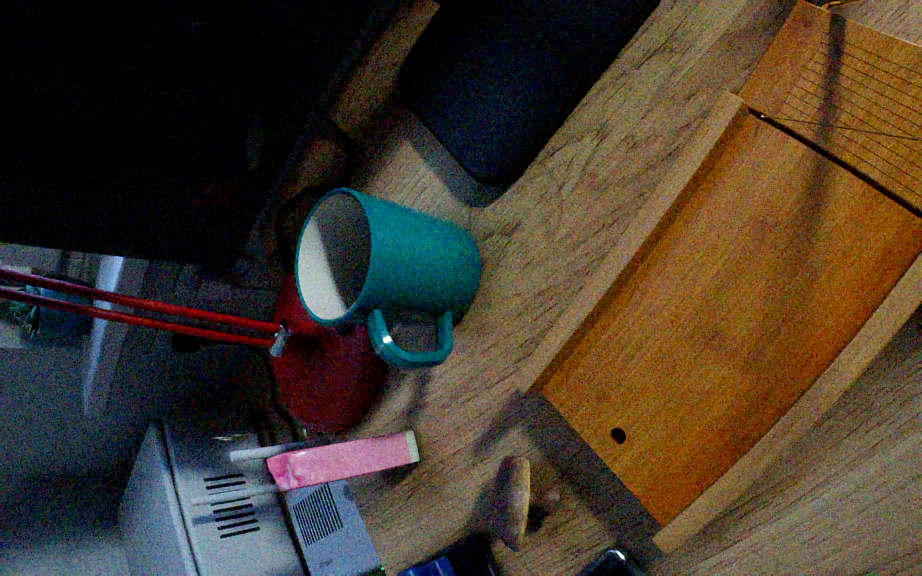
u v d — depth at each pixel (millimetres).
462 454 317
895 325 143
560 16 280
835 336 170
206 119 248
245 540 577
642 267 231
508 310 303
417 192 369
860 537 163
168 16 197
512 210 308
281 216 511
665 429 216
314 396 406
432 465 334
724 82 223
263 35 230
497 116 307
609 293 230
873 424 167
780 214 190
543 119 283
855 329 165
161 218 276
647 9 247
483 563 283
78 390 633
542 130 284
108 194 244
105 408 551
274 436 682
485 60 319
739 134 203
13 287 553
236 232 317
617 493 243
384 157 401
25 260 536
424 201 363
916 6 162
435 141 361
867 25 175
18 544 663
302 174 492
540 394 282
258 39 231
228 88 242
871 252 163
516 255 303
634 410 227
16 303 458
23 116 187
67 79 189
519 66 299
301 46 246
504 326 304
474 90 323
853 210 169
